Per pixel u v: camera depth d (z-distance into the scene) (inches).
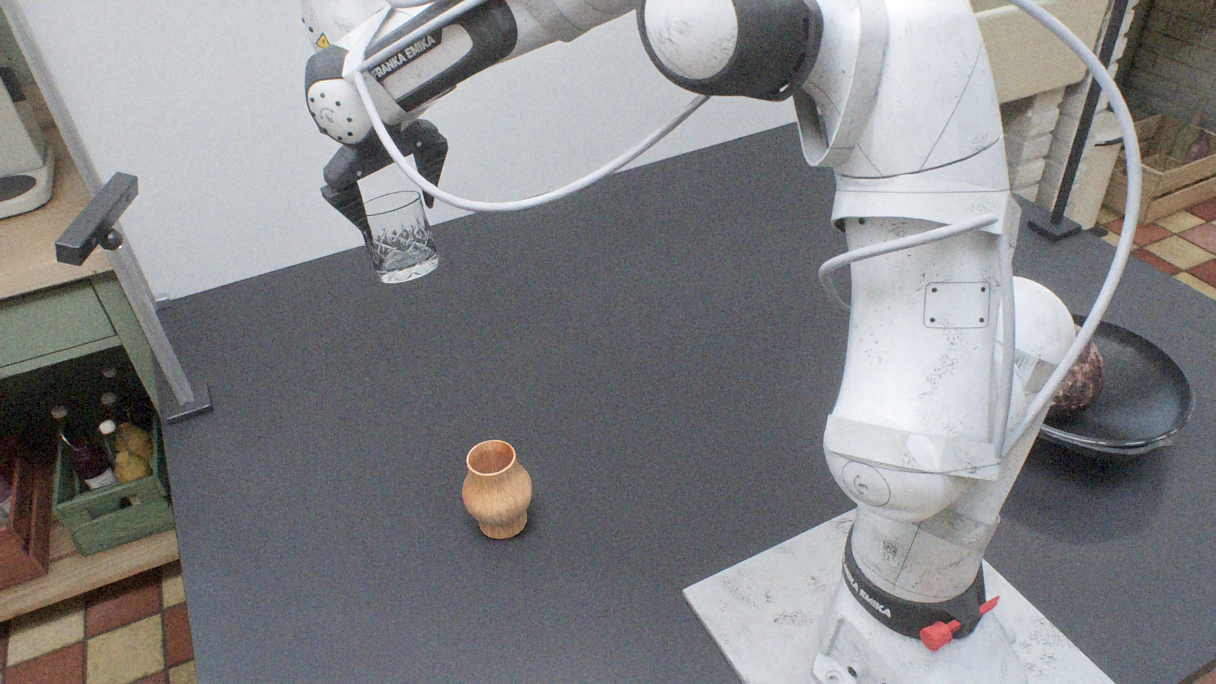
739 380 47.74
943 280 22.54
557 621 36.47
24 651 71.83
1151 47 122.99
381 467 44.00
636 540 39.57
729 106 68.82
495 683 34.41
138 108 49.83
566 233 60.73
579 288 55.42
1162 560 37.21
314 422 46.89
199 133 52.06
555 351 50.56
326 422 46.84
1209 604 35.43
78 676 69.80
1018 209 22.97
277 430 46.55
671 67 22.03
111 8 46.60
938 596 29.19
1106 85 22.12
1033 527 38.95
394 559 39.44
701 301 53.64
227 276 57.68
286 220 57.44
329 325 53.72
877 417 23.13
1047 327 25.82
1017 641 34.14
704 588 36.84
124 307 59.36
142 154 51.25
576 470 43.14
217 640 36.60
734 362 48.95
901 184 21.71
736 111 69.40
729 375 48.11
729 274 55.76
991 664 29.94
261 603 37.94
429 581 38.40
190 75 50.13
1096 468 41.45
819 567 37.36
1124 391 43.54
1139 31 123.21
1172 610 35.32
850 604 31.56
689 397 46.88
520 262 58.15
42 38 45.92
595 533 40.00
